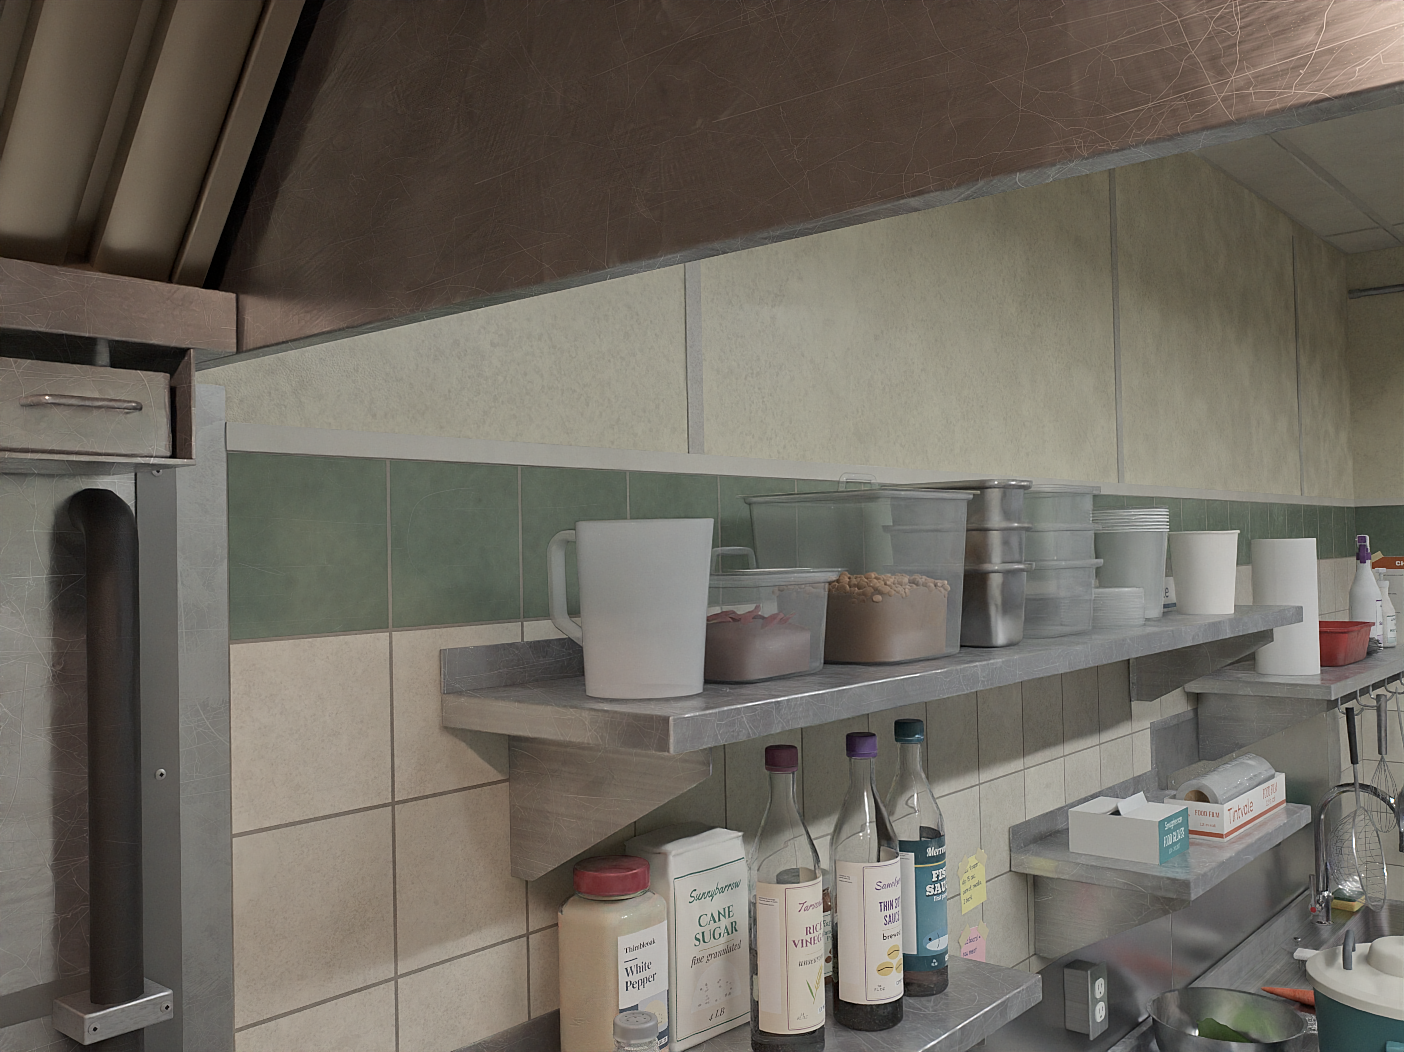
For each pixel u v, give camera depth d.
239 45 0.728
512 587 1.178
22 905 0.820
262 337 0.793
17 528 0.825
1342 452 3.581
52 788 0.837
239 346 0.812
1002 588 1.459
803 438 1.547
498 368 1.174
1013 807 1.947
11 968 0.814
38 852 0.829
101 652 0.825
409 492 1.091
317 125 0.753
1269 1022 2.285
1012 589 1.477
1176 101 0.415
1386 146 2.652
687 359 1.379
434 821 1.101
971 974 1.385
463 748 1.128
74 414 0.738
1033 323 2.056
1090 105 0.435
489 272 0.647
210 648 0.947
